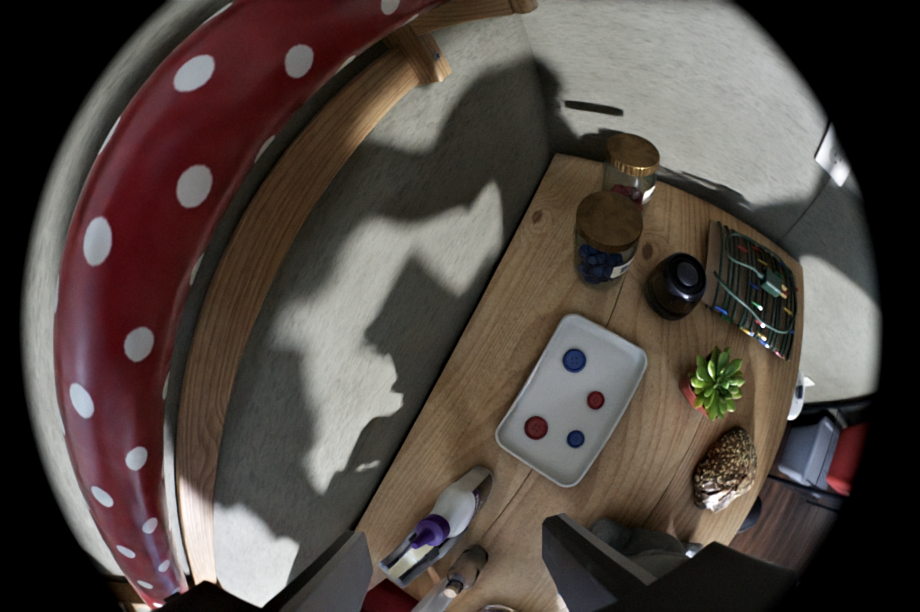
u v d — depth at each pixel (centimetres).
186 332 10.1
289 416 19.3
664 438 23.7
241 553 16.7
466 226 29.6
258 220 10.8
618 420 25.8
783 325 15.8
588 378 29.7
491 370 35.5
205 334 10.4
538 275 36.1
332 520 31.6
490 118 23.7
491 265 39.6
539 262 36.5
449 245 28.6
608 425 26.9
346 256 18.4
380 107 12.9
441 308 32.9
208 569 11.0
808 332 19.4
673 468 21.9
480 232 32.8
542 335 33.9
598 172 35.7
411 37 9.7
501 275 38.5
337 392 23.5
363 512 39.5
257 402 16.1
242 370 14.3
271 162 10.7
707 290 23.4
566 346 31.8
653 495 22.1
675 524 19.0
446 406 36.8
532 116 30.2
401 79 12.6
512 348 35.1
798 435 28.9
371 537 35.6
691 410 22.9
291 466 21.2
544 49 21.0
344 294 19.8
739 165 16.2
